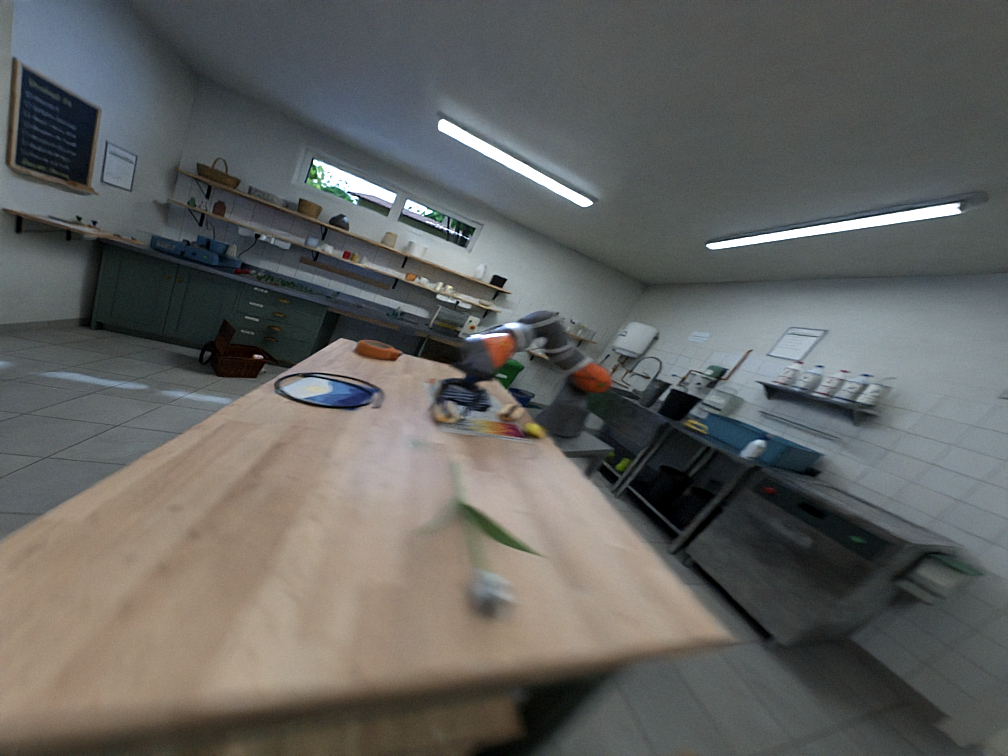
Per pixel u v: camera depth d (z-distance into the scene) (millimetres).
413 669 265
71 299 2140
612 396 2802
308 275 3004
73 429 1313
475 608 338
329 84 1862
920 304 1779
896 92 929
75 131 1751
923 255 1633
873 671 1427
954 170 1113
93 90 1756
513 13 1071
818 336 2143
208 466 413
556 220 2832
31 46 1467
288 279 2966
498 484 606
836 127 1098
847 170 1262
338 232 2904
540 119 1560
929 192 1238
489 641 309
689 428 2111
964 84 856
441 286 3225
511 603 358
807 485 1523
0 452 1106
